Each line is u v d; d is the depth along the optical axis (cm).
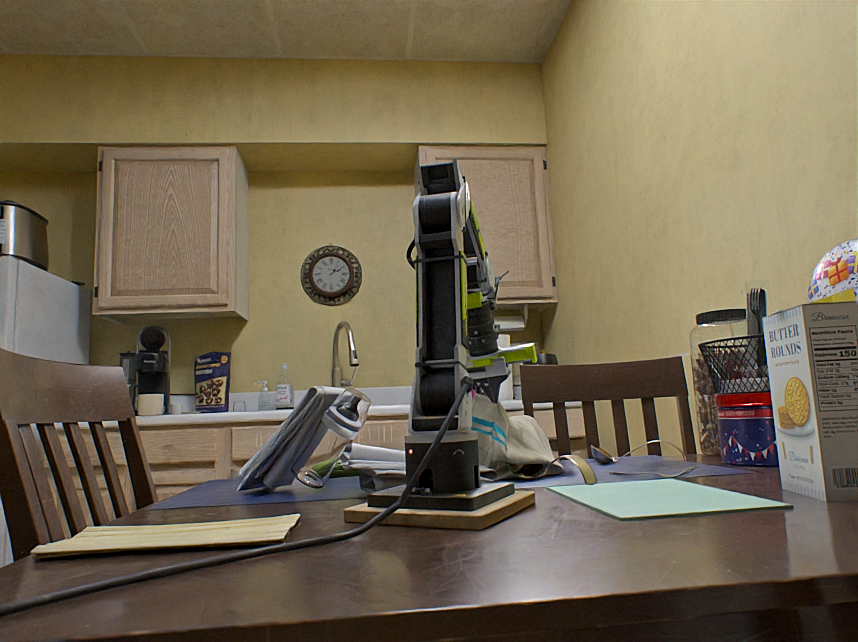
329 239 305.9
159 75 273.9
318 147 282.8
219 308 265.4
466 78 289.7
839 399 70.1
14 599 44.4
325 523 70.6
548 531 60.4
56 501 218.7
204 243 266.6
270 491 102.6
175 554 57.2
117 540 60.8
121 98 270.6
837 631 42.9
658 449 148.6
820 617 42.9
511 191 285.2
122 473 223.3
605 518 65.7
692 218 163.9
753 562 45.3
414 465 72.2
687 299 167.9
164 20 251.2
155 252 263.8
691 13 160.6
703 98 156.5
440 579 45.0
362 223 308.8
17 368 81.7
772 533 54.5
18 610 40.8
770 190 131.8
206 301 263.1
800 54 121.3
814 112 118.1
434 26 263.7
